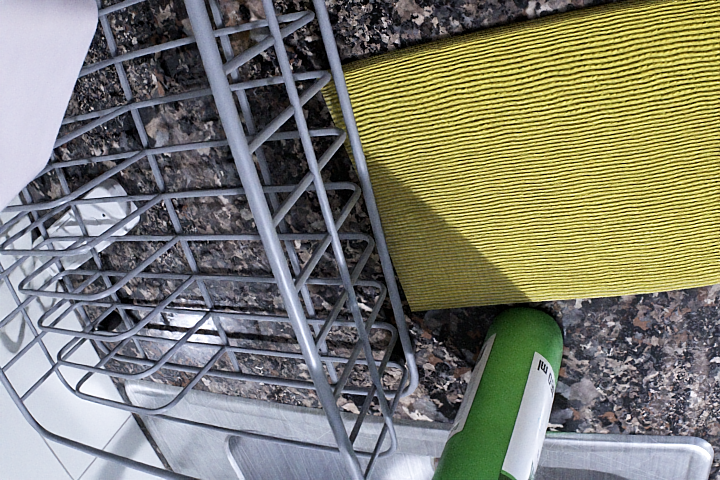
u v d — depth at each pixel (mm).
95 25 72
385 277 349
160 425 586
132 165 412
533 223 318
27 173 70
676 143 266
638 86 260
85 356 552
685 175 272
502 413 287
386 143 325
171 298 390
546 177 302
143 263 368
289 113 250
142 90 374
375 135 325
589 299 336
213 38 199
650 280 308
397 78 304
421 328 393
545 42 268
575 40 262
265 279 386
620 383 358
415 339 400
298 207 377
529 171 304
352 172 350
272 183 350
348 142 333
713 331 314
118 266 477
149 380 551
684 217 283
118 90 381
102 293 342
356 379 441
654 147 272
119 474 581
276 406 490
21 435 476
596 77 266
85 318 495
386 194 342
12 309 477
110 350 511
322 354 440
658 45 247
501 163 308
